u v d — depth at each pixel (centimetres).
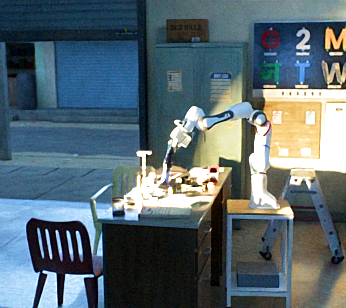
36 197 751.2
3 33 666.1
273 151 632.5
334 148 619.8
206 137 596.2
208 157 599.2
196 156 602.1
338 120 604.9
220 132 592.1
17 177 874.1
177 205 375.6
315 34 600.0
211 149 597.4
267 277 417.4
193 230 337.7
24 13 658.2
